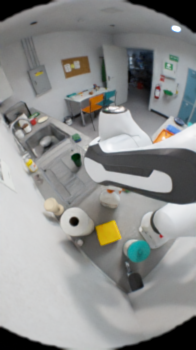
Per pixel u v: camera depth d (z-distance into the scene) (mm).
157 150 90
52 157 904
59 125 1174
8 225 198
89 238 540
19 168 677
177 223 193
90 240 533
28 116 1539
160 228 234
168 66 1163
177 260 281
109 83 2307
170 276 223
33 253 199
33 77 1374
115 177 165
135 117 2602
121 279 381
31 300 67
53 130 1239
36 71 1311
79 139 942
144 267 394
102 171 192
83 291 186
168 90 1723
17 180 489
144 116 2605
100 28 798
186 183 66
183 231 178
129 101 3240
